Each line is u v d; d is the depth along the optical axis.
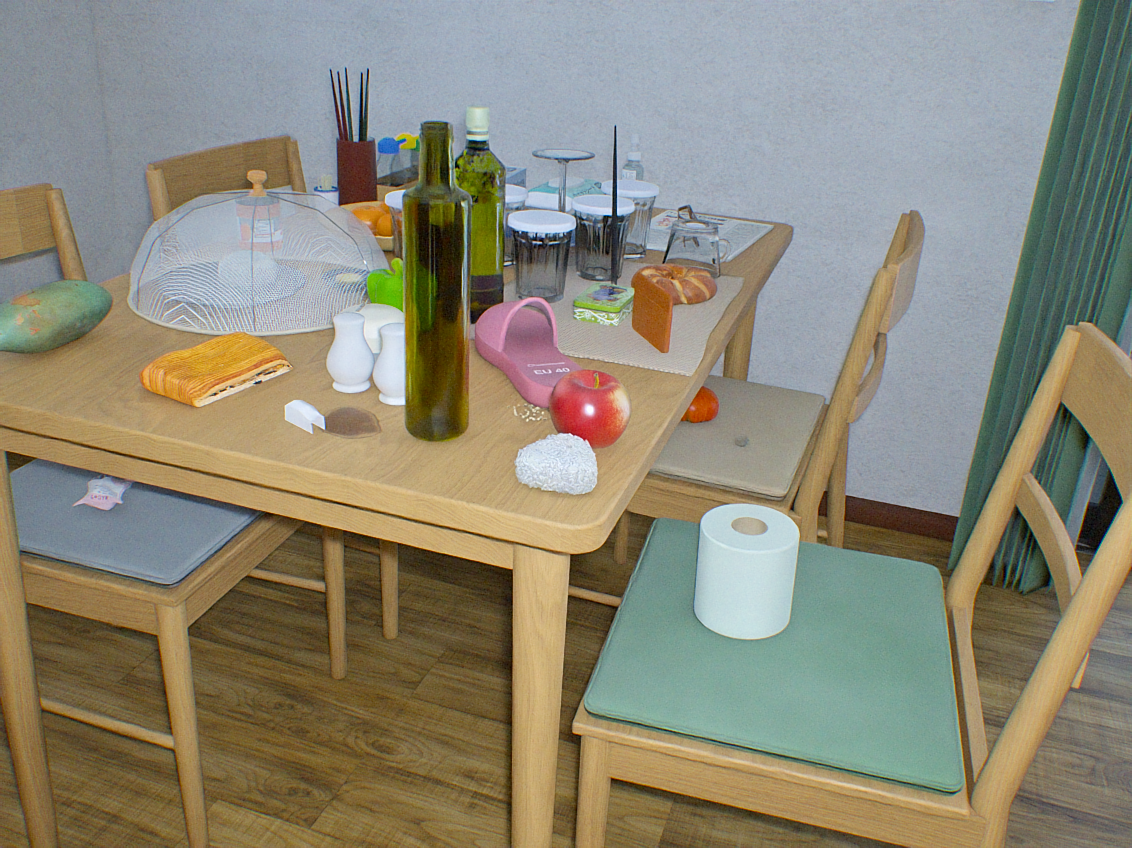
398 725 1.640
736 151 2.107
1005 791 0.962
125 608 1.258
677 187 2.175
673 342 1.252
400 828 1.448
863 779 0.998
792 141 2.064
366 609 1.921
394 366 1.027
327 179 1.721
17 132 2.348
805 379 2.238
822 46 1.981
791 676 1.092
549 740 1.006
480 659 1.802
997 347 2.080
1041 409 1.189
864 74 1.975
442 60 2.242
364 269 1.418
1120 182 1.752
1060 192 1.810
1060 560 1.066
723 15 2.019
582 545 0.852
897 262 1.348
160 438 0.957
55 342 1.117
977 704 1.131
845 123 2.019
